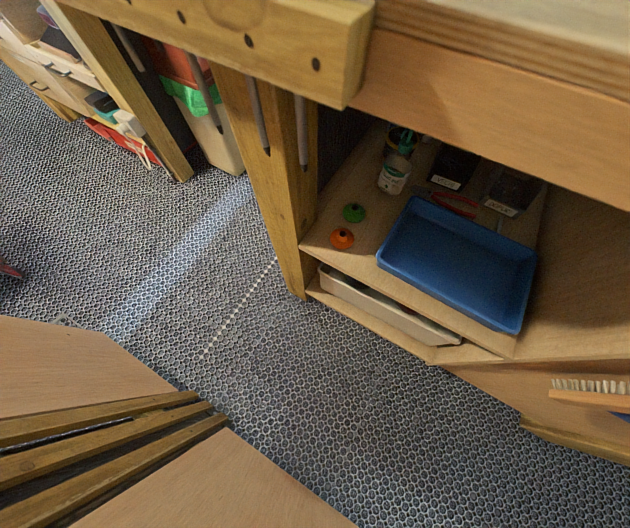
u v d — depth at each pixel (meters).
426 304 0.493
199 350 0.908
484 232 0.531
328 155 0.546
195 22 0.146
